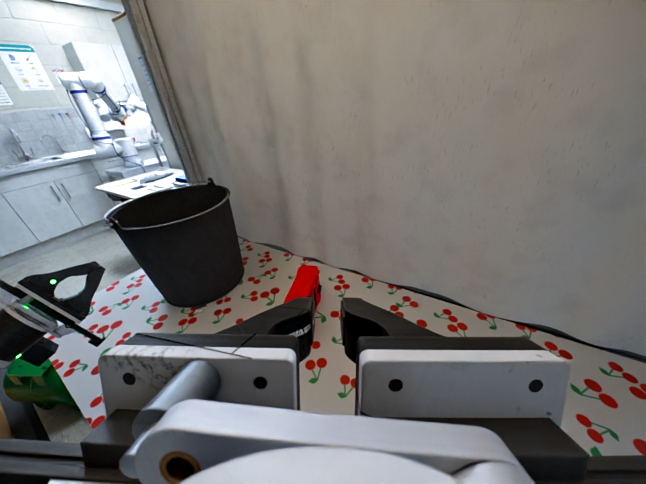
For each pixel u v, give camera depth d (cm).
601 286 43.0
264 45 53.0
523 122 37.6
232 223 66.1
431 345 5.3
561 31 31.0
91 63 267.6
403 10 37.9
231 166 78.5
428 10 36.6
